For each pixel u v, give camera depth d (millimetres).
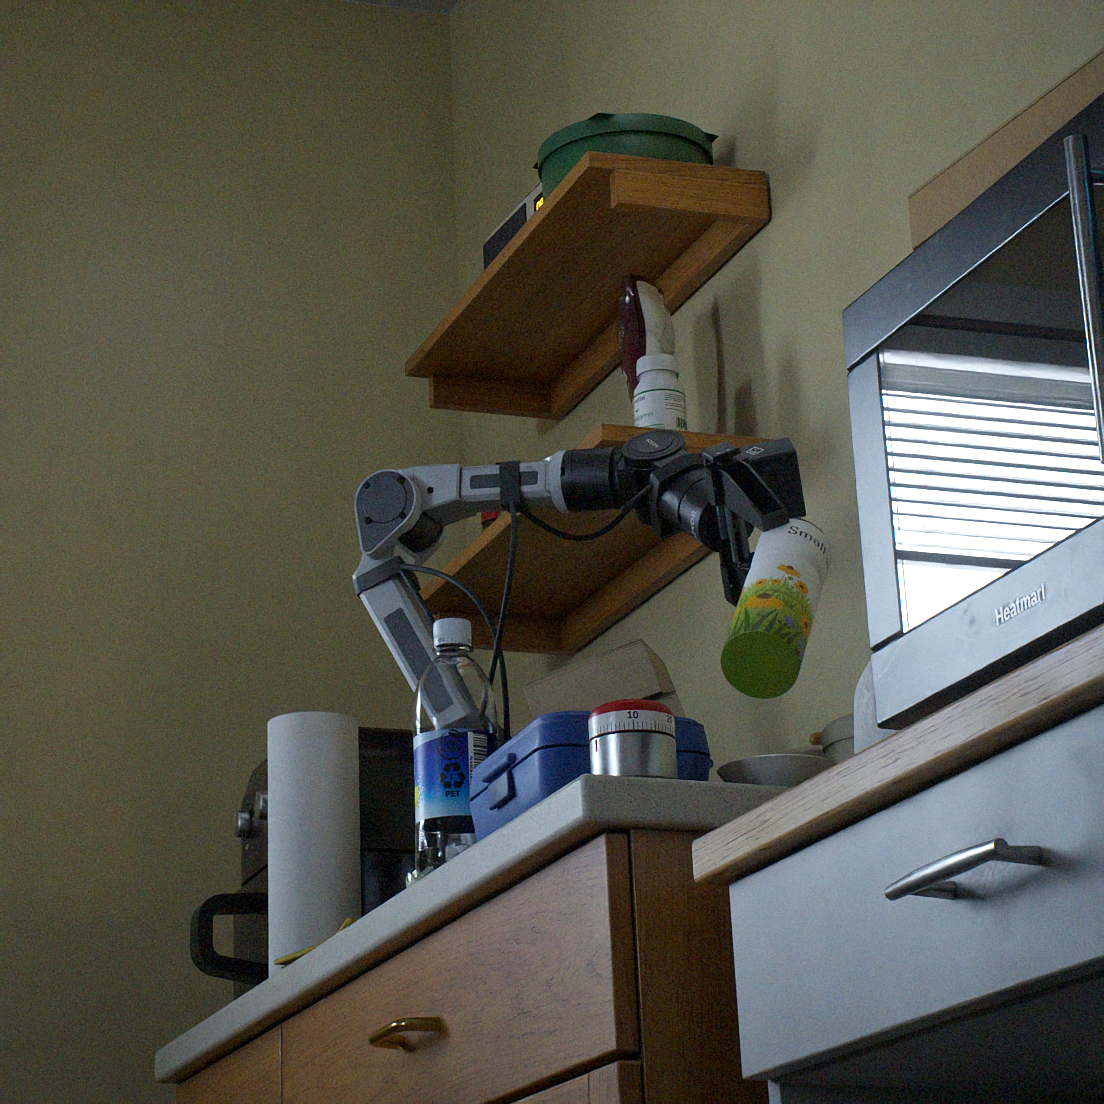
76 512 3828
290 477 3930
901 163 2826
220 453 3914
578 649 3531
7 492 3812
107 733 3736
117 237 3983
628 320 3151
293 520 3910
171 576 3834
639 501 2696
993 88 2666
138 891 3677
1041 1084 1941
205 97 4096
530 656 3689
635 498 2670
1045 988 1629
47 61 4047
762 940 1933
